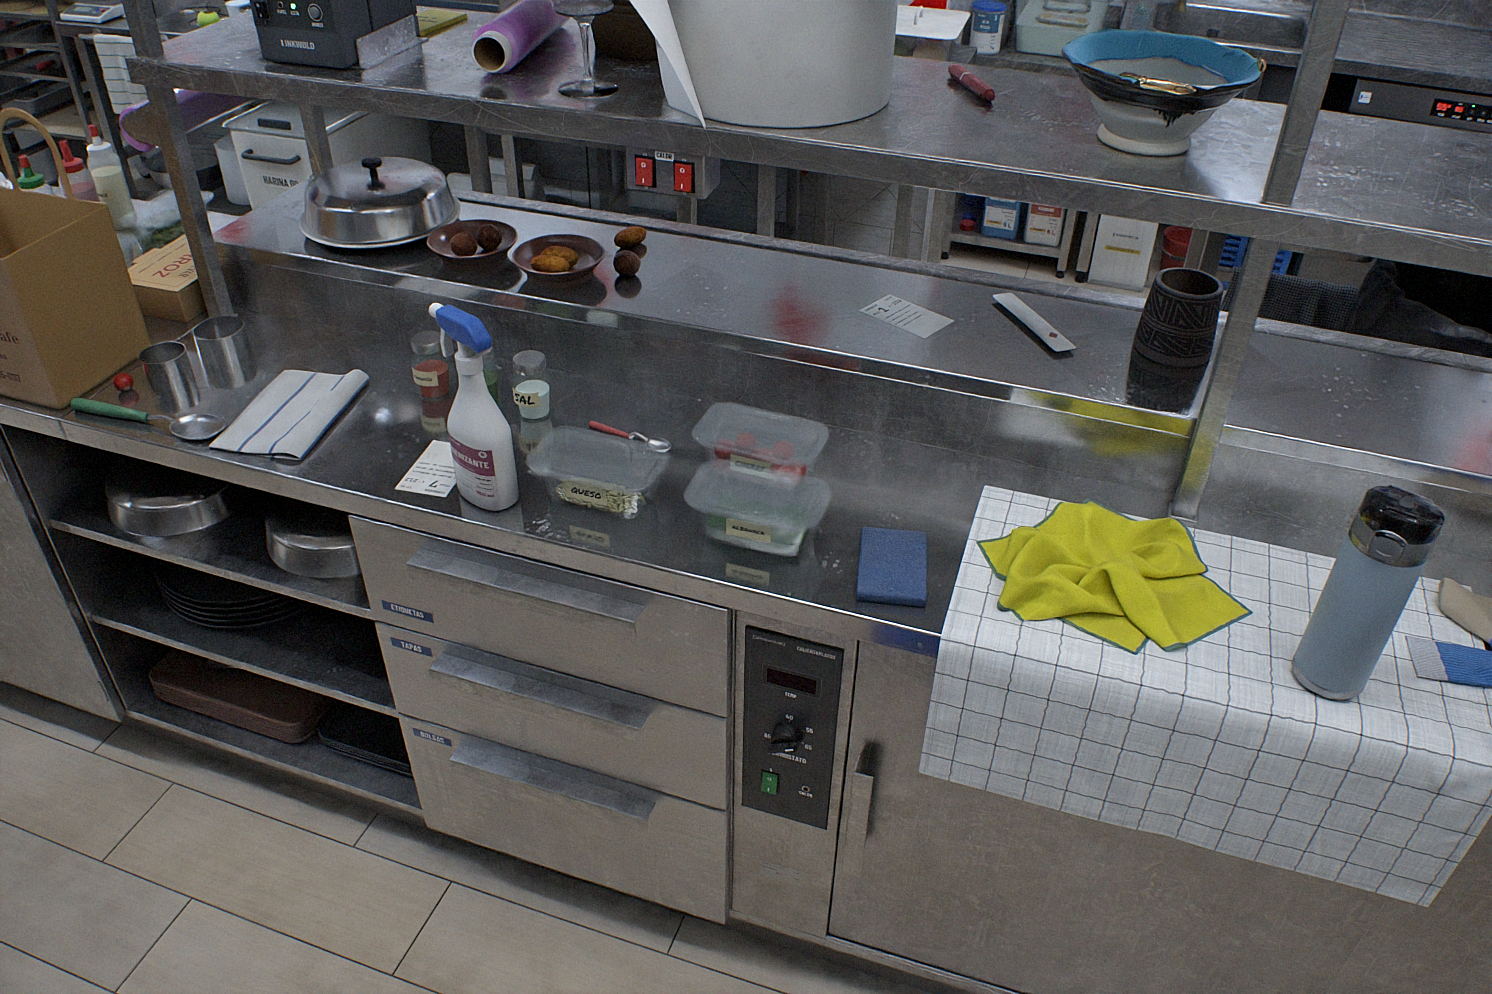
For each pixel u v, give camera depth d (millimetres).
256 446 1595
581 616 1456
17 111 1634
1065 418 1534
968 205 4272
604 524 1477
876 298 1725
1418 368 1586
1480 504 1403
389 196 1807
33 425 1691
